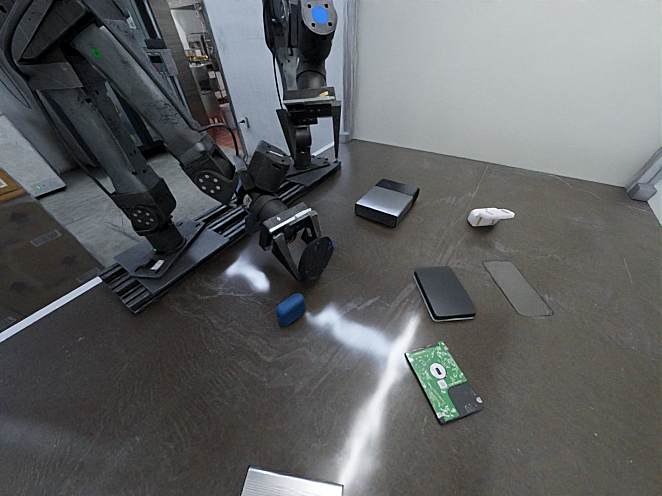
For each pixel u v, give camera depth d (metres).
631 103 0.623
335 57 1.895
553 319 0.410
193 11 7.182
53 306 0.475
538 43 0.653
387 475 0.274
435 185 0.775
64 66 0.283
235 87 2.648
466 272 0.497
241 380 0.357
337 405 0.328
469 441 0.294
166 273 0.475
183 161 0.372
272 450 0.295
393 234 0.598
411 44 0.811
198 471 0.282
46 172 2.522
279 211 0.421
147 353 0.393
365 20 0.842
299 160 0.777
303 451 0.293
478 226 0.609
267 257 0.554
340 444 0.297
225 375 0.363
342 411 0.323
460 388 0.332
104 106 0.337
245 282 0.500
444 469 0.276
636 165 0.684
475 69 0.758
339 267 0.521
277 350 0.389
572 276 0.478
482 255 0.532
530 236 0.573
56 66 0.281
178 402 0.338
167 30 2.787
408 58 0.839
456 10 0.703
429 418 0.313
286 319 0.401
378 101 0.982
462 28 0.719
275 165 0.405
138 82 0.301
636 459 0.273
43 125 2.824
